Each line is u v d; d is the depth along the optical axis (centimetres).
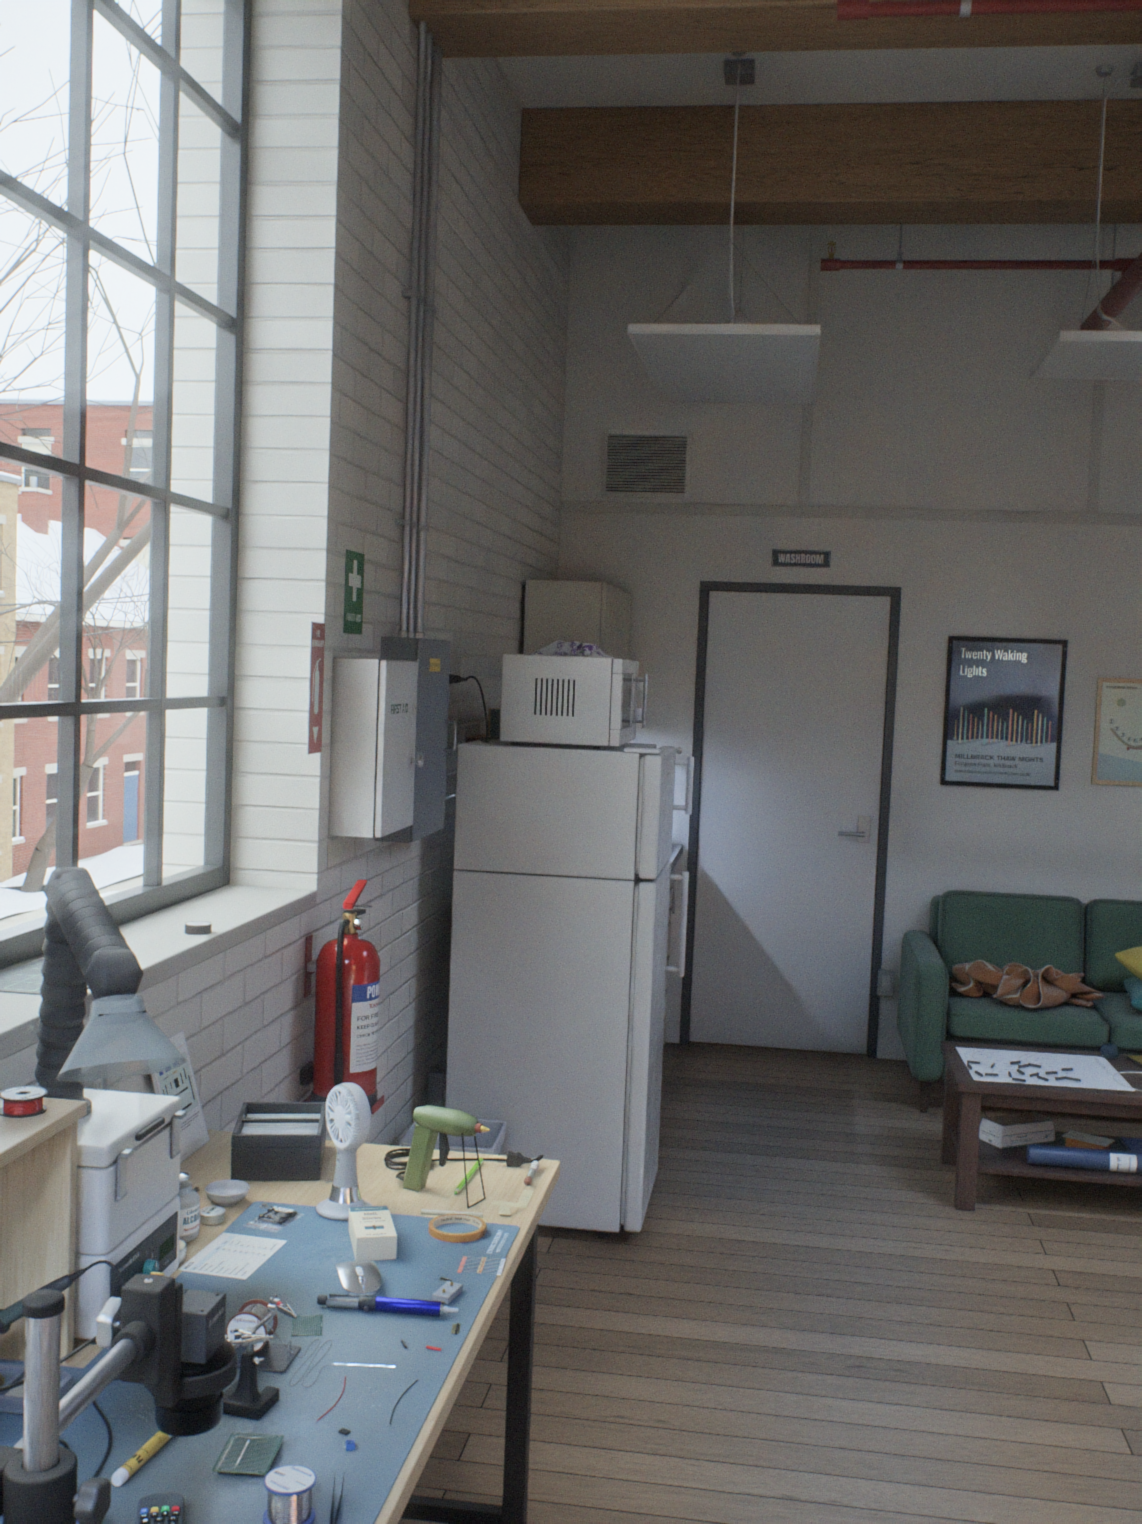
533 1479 309.9
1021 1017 569.6
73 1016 197.2
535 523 608.1
